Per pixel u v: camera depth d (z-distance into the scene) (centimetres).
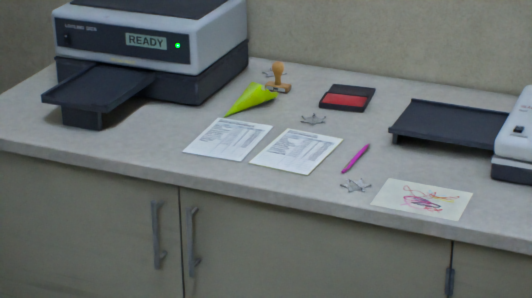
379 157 231.0
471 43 262.0
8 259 259.2
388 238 213.3
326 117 250.7
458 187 218.1
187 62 251.3
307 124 247.1
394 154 232.3
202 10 257.8
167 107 256.8
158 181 228.6
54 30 263.6
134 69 260.5
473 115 241.1
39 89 267.8
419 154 232.2
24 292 261.6
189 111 254.5
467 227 203.3
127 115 252.6
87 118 244.0
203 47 253.0
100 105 238.5
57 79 269.6
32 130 245.2
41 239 252.0
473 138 230.0
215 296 237.6
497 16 256.7
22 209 250.5
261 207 222.7
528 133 218.2
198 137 240.5
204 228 231.0
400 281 216.3
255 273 230.4
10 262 259.3
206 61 255.7
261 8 281.3
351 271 220.1
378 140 238.9
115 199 237.8
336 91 264.3
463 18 260.3
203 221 230.4
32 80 273.3
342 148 235.3
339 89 265.5
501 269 205.9
